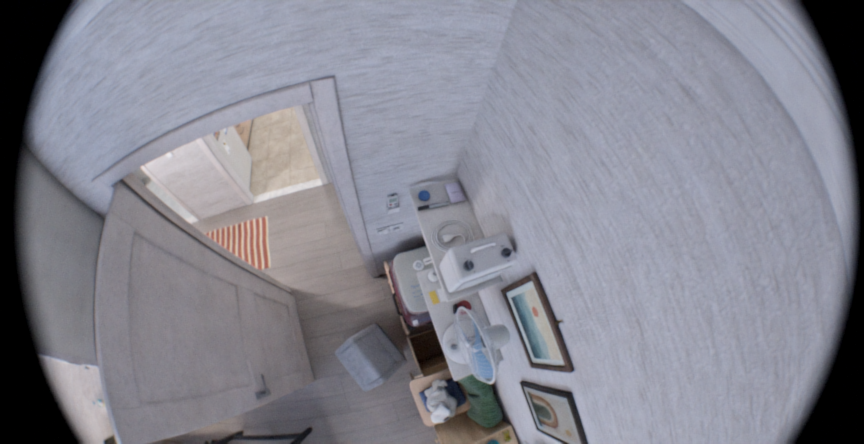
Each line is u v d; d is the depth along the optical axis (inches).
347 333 83.26
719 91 6.89
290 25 15.46
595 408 21.13
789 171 3.65
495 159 33.77
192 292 29.56
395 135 33.64
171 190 66.92
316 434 62.85
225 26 12.23
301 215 100.87
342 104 25.84
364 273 94.53
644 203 14.57
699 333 10.17
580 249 22.28
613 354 18.90
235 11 11.65
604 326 20.09
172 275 25.28
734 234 7.85
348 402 71.44
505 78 26.38
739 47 3.90
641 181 14.45
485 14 20.65
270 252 91.28
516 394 42.86
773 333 4.22
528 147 26.46
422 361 82.59
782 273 4.31
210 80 15.50
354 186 39.87
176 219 30.00
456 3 18.87
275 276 87.44
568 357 25.54
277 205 100.99
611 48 13.02
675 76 9.38
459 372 43.75
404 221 59.59
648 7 8.68
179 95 14.43
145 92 11.34
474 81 29.15
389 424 69.87
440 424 61.82
